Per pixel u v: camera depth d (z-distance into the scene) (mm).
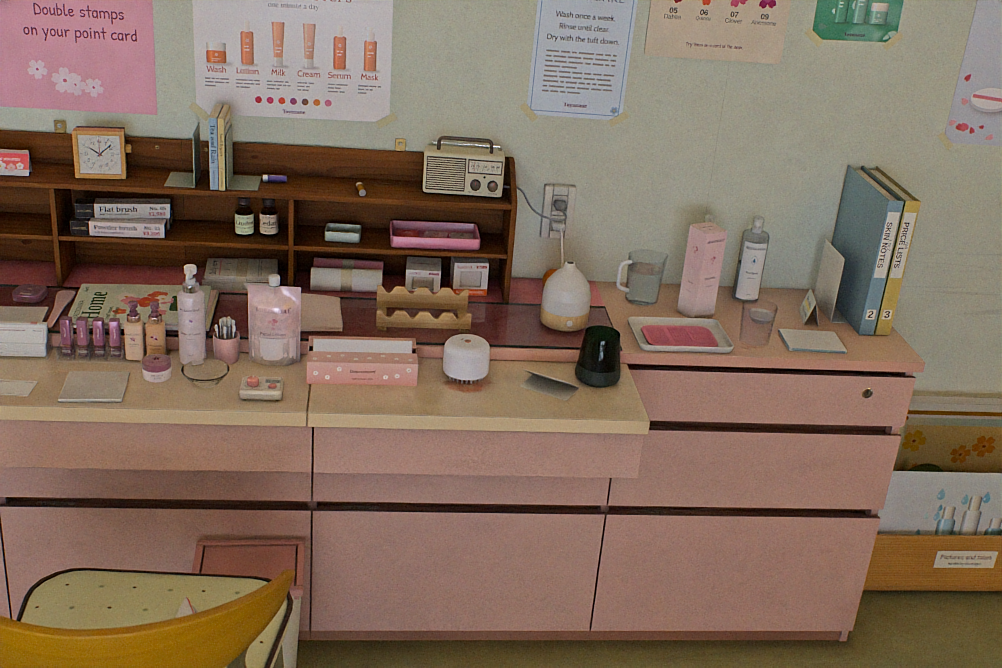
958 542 2930
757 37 2512
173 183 2404
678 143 2601
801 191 2680
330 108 2488
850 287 2614
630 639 2751
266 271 2520
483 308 2522
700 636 2769
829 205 2701
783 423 2514
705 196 2661
